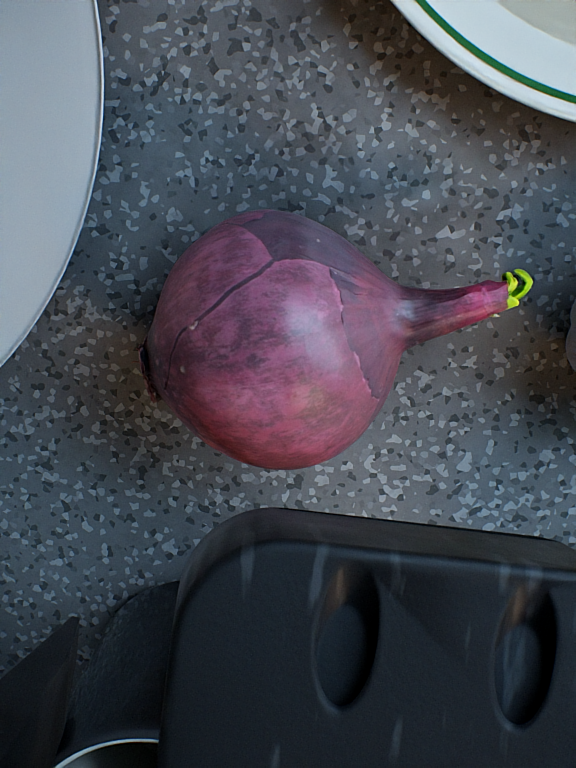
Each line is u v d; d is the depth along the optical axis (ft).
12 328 1.428
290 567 0.417
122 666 1.430
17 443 1.563
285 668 0.418
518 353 1.468
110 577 1.610
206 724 0.417
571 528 1.530
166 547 1.589
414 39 1.369
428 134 1.399
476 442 1.507
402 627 0.419
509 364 1.473
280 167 1.426
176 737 0.417
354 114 1.400
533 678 0.428
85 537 1.595
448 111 1.389
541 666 0.428
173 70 1.403
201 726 0.417
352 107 1.398
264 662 0.418
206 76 1.402
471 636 0.420
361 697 0.419
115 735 1.307
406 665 0.420
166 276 1.478
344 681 0.426
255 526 0.451
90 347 1.515
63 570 1.613
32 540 1.604
